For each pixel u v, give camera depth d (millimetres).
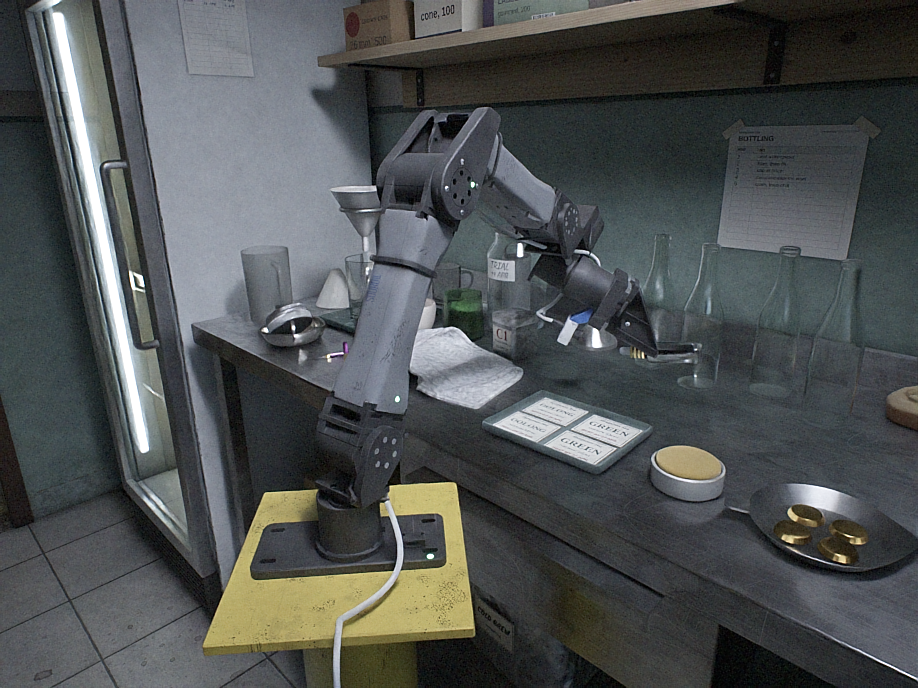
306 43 1498
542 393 942
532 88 1276
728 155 1043
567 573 657
